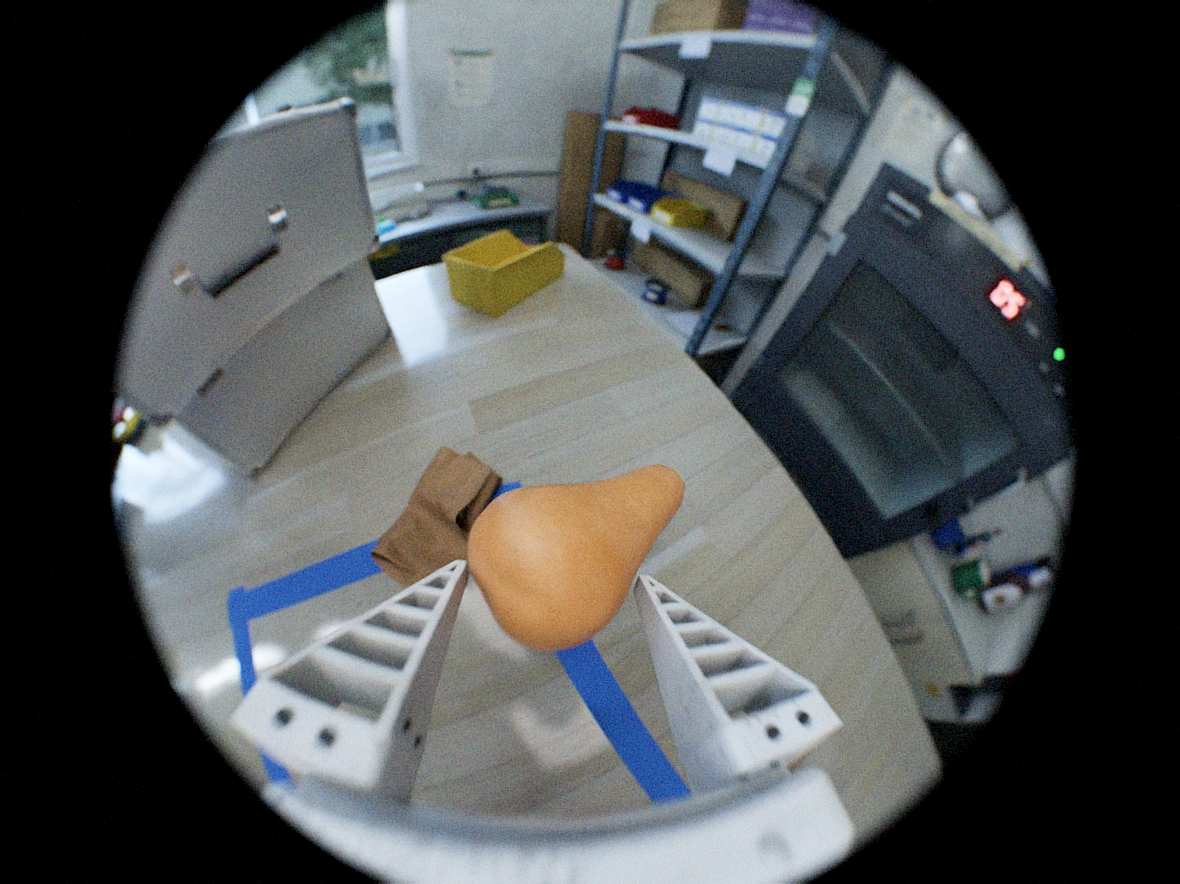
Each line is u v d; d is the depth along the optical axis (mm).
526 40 586
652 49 447
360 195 189
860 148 413
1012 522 333
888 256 302
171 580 116
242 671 116
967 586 316
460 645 203
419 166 917
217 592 145
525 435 329
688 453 348
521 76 749
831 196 570
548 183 1358
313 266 190
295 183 119
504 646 210
